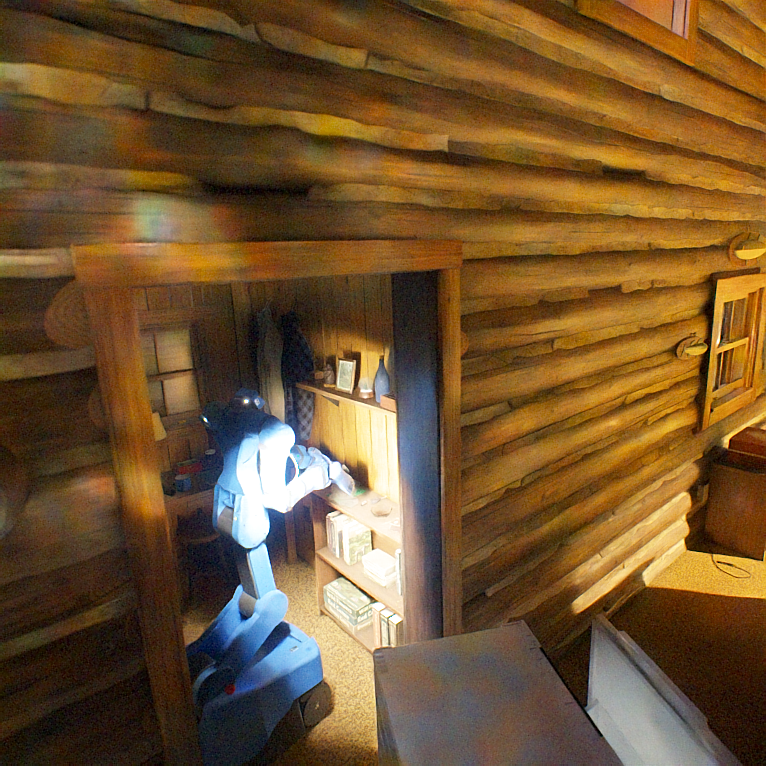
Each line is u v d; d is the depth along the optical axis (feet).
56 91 3.298
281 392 11.050
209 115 3.932
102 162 3.509
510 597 7.516
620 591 10.148
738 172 10.506
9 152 3.186
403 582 6.962
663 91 8.198
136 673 4.249
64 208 3.378
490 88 5.849
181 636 4.207
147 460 3.822
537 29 6.080
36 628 3.691
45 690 3.738
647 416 9.647
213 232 4.024
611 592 9.632
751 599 10.181
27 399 3.409
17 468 3.312
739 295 12.095
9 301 3.279
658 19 7.940
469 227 5.824
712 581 10.770
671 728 4.947
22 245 3.302
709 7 8.640
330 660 9.010
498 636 5.652
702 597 10.290
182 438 11.338
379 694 5.311
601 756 4.271
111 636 3.976
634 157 7.883
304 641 7.977
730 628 9.431
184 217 3.863
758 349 12.668
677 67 8.264
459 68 5.400
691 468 11.482
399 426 6.415
